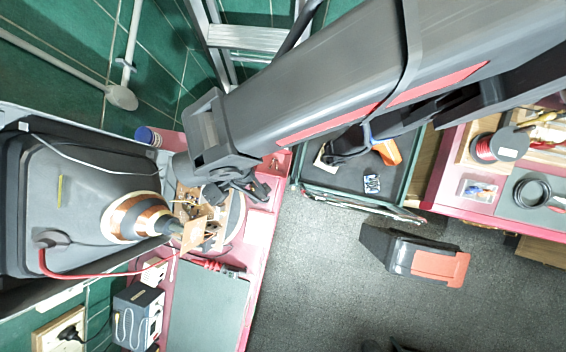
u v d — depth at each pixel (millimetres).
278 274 1335
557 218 333
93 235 227
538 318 1063
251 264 510
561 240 339
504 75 68
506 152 294
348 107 71
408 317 1205
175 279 559
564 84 63
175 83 609
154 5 449
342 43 63
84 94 353
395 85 60
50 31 278
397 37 54
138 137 474
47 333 359
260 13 425
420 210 1134
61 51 300
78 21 310
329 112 74
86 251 232
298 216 1272
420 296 1180
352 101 68
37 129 211
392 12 54
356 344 1284
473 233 1091
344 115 82
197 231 275
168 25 511
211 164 108
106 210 224
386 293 1216
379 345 1243
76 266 248
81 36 321
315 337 1332
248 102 89
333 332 1305
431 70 54
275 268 1335
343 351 1306
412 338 1212
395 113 145
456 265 686
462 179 356
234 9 429
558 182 328
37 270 207
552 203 333
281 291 1343
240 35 403
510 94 68
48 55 271
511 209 347
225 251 520
